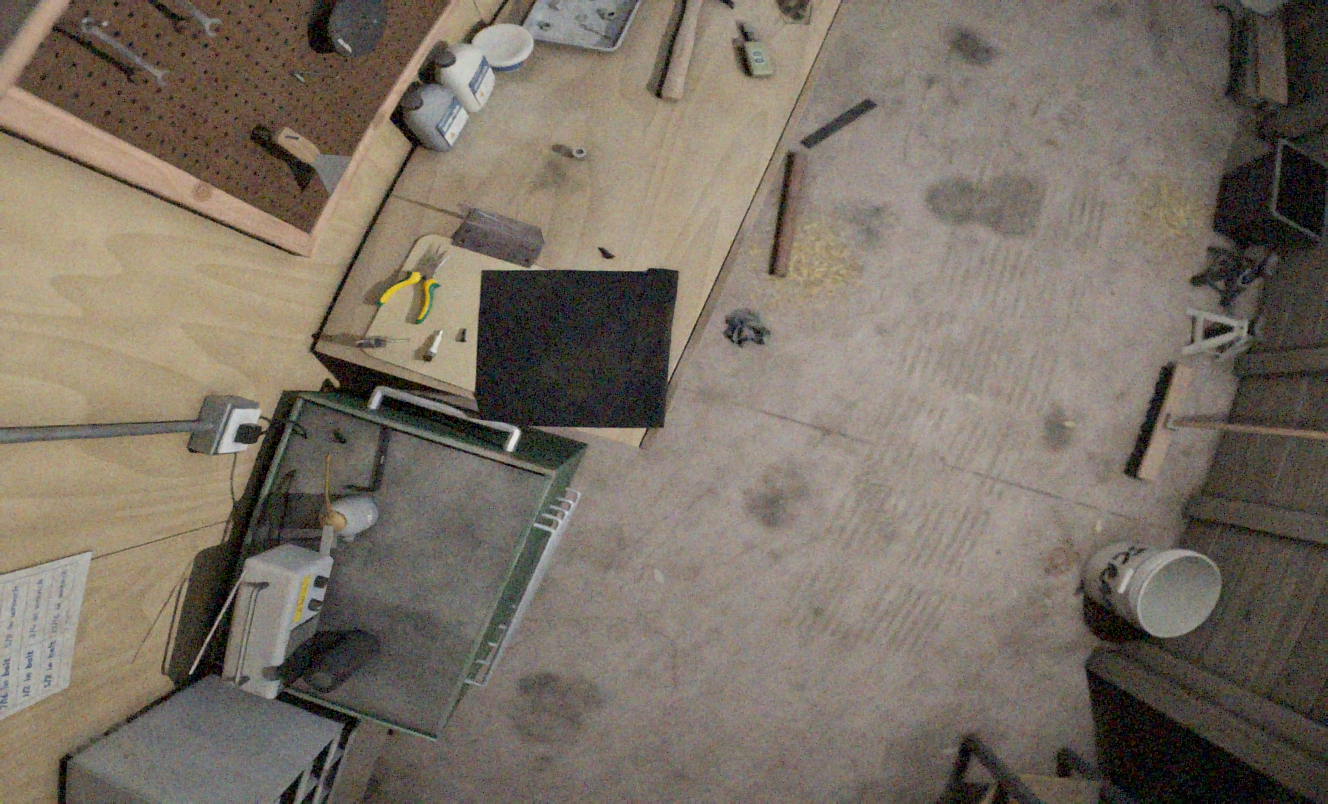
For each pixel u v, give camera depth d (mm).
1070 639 2222
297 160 968
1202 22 2293
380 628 1299
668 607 2228
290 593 1138
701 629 2226
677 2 1370
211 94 715
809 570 2231
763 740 2213
